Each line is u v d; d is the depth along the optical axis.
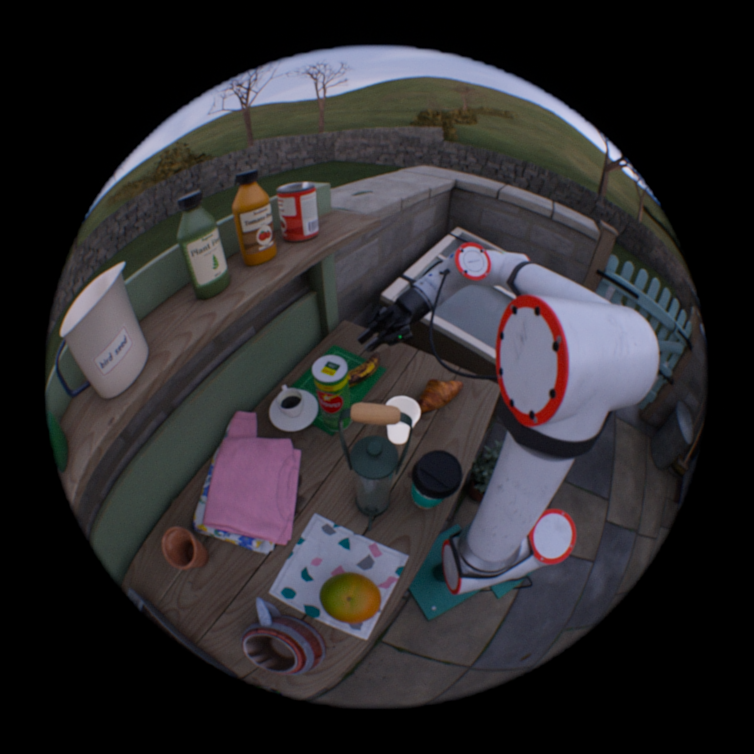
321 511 0.544
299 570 0.459
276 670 0.227
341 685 0.689
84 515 0.285
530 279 0.449
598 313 0.199
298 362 0.857
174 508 0.508
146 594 0.326
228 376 0.617
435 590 1.070
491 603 1.006
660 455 1.311
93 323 0.196
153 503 0.490
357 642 0.365
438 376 0.782
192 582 0.401
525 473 0.277
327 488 0.578
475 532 0.384
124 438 0.434
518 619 0.915
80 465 0.193
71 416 0.236
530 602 0.971
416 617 0.990
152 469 0.475
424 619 0.981
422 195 1.152
